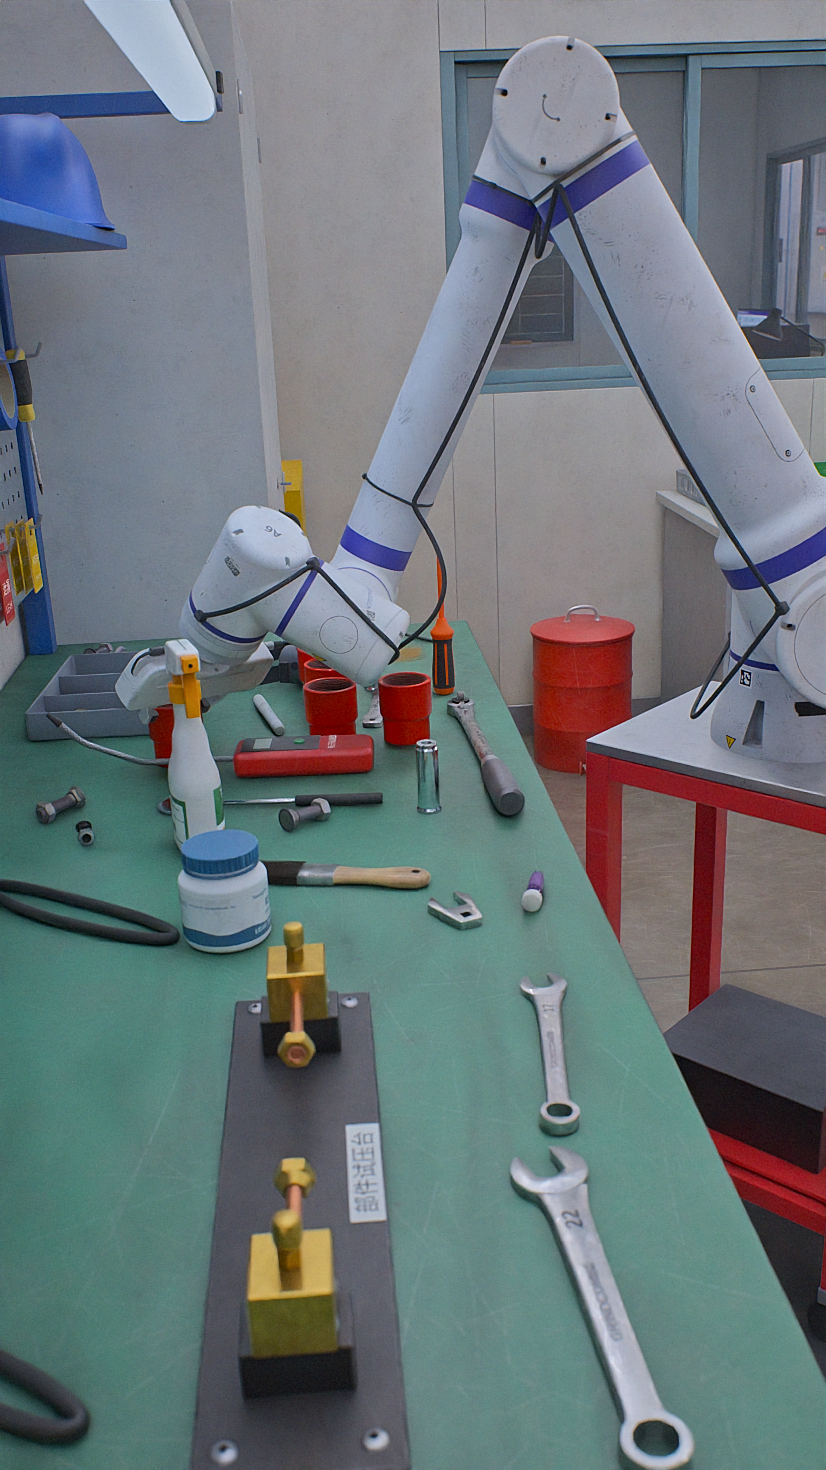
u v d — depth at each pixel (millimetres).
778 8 3476
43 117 1655
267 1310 655
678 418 1339
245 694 1917
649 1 3450
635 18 3461
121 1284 779
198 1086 973
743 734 1622
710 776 1594
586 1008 1053
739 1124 1784
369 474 1540
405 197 3572
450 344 1460
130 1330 744
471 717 1705
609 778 1705
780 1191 1711
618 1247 791
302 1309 657
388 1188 853
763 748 1606
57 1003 1097
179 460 2204
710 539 3409
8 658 2075
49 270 2089
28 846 1417
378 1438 650
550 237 1428
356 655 1449
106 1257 802
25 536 1872
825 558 1342
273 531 1439
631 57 3534
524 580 3958
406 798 1501
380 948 1164
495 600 3972
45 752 1710
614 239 1269
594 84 1209
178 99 1406
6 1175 882
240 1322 692
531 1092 947
